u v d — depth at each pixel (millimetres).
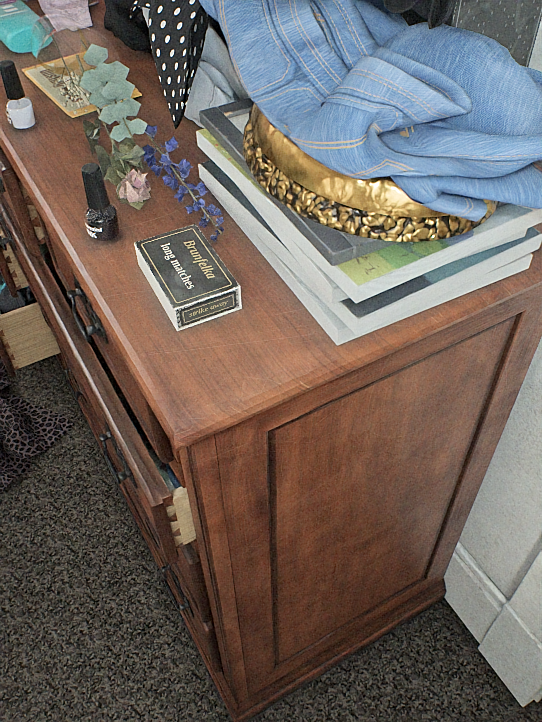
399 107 402
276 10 489
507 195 406
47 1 958
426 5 437
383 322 523
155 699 1167
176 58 655
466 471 933
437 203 413
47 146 716
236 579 780
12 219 962
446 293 538
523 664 1088
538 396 845
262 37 494
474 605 1181
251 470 635
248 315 539
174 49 658
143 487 711
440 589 1246
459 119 419
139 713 1152
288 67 502
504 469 972
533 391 850
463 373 739
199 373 498
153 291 559
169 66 668
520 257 558
